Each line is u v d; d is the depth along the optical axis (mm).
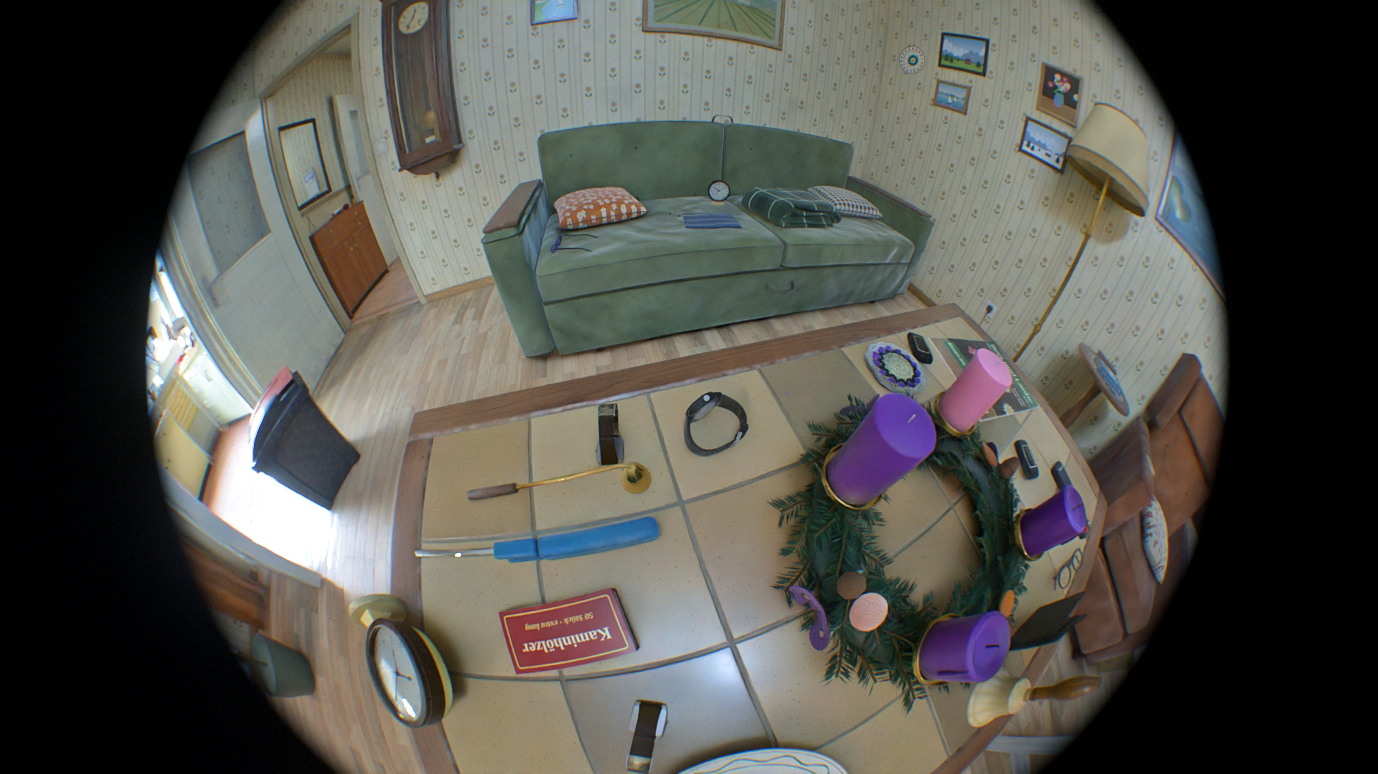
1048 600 118
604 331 1173
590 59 997
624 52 1017
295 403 446
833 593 191
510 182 1330
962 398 246
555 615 186
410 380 1103
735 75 1239
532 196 1069
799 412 377
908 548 240
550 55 911
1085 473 228
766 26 1004
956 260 1381
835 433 319
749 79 1269
